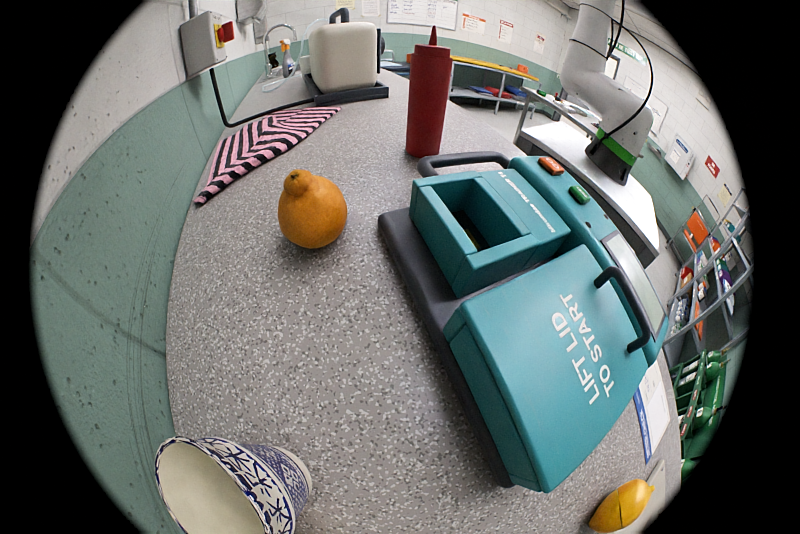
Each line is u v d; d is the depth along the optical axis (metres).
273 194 0.288
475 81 2.762
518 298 0.135
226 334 0.182
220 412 0.141
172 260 0.235
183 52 0.167
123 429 0.054
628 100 0.214
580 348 0.114
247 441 0.132
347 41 0.359
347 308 0.205
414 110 0.277
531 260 0.192
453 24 1.851
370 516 0.106
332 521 0.100
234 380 0.160
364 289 0.216
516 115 3.092
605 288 0.140
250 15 0.425
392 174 0.311
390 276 0.224
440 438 0.147
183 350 0.166
